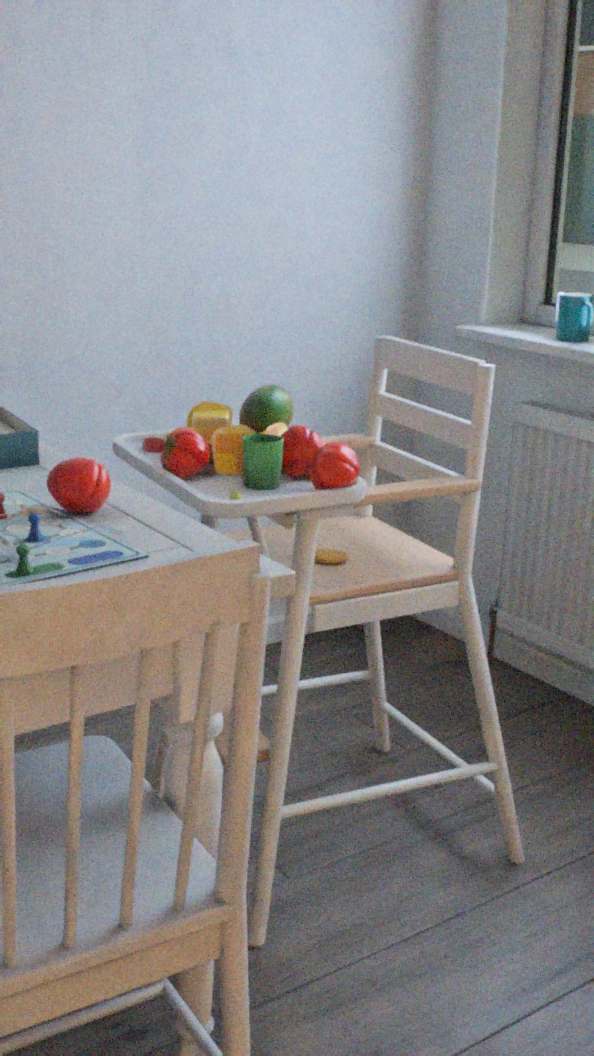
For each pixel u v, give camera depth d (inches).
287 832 86.22
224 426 78.07
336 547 79.75
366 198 112.80
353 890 79.46
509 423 112.08
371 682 94.93
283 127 105.32
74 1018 55.43
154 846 52.75
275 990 69.53
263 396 73.94
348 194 111.45
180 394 106.66
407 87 112.05
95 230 97.55
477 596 119.87
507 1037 66.11
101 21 92.95
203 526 59.95
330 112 107.78
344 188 110.99
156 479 70.72
